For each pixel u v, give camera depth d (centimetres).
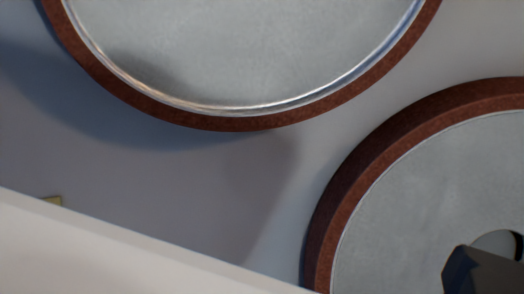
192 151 37.3
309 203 38.7
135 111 36.5
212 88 35.6
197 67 35.3
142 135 36.8
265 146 37.7
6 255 12.6
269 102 36.1
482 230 39.1
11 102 35.7
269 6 35.1
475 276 18.2
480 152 38.0
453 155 37.9
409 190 38.1
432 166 37.9
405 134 37.1
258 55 35.5
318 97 36.1
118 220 37.7
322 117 37.7
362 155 37.8
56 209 13.8
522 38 38.0
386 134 37.7
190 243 38.5
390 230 38.5
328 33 35.7
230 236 38.6
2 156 36.3
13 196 13.7
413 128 37.1
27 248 12.8
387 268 38.9
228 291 13.4
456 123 37.3
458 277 18.8
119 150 36.9
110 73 34.7
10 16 34.8
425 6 35.7
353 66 36.2
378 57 36.0
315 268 38.3
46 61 35.5
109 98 36.2
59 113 36.1
